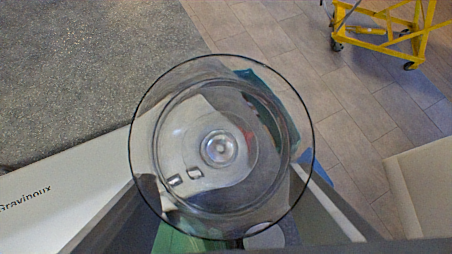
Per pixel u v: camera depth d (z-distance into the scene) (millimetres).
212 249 302
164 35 542
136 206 73
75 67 479
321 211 64
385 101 1743
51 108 439
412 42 1885
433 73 1933
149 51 519
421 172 1275
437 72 1944
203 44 548
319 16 2008
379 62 1894
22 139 411
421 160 1274
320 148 1513
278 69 1716
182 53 529
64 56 485
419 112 1749
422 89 1845
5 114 423
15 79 451
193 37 552
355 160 1515
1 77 449
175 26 557
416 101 1787
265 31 1847
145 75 494
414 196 1315
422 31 1582
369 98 1732
